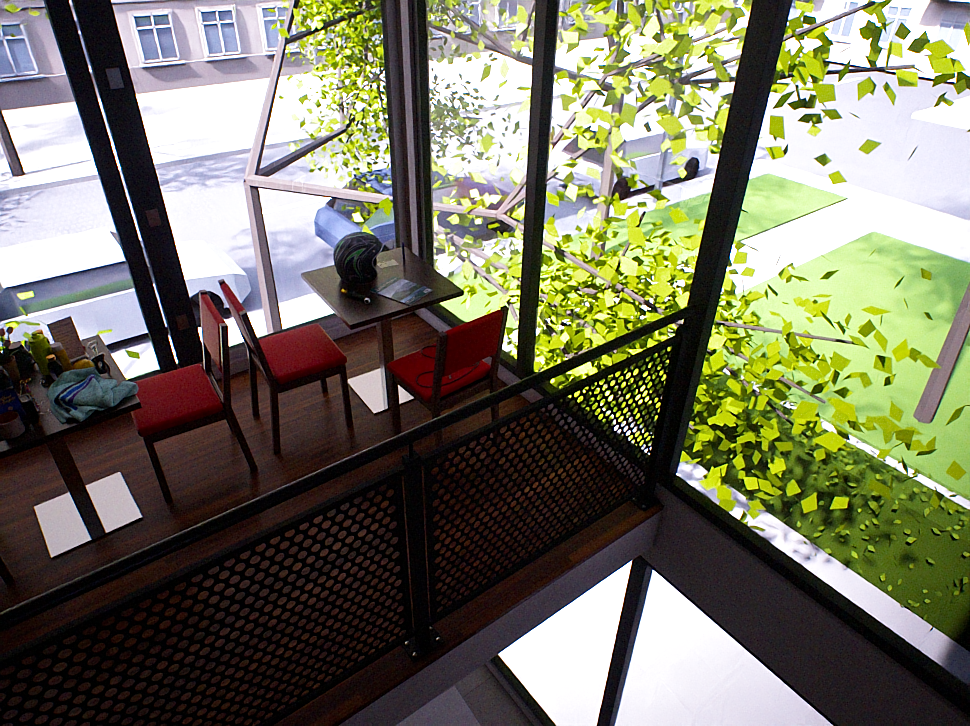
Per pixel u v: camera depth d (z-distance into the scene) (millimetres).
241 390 4109
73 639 2710
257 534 1902
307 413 3933
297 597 2124
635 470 3168
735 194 2494
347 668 2476
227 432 3782
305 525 3225
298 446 3693
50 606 1575
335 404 4007
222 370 3165
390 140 4256
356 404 4010
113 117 3232
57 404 2726
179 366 4070
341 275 3693
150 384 3344
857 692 2766
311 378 3539
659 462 3241
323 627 2276
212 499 3356
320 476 1922
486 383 3502
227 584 1915
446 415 2154
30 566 3004
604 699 4577
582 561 3090
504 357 4202
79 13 2969
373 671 2615
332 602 2243
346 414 3784
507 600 2892
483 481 2451
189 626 1901
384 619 2475
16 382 2915
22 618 1546
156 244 3627
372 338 4623
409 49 3854
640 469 3461
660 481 3366
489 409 3989
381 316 3438
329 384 4173
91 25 3015
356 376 4248
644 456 3158
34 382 2917
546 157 3338
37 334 2878
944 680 2471
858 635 2687
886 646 2607
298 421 3871
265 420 3874
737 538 3064
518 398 4082
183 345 3991
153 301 3760
